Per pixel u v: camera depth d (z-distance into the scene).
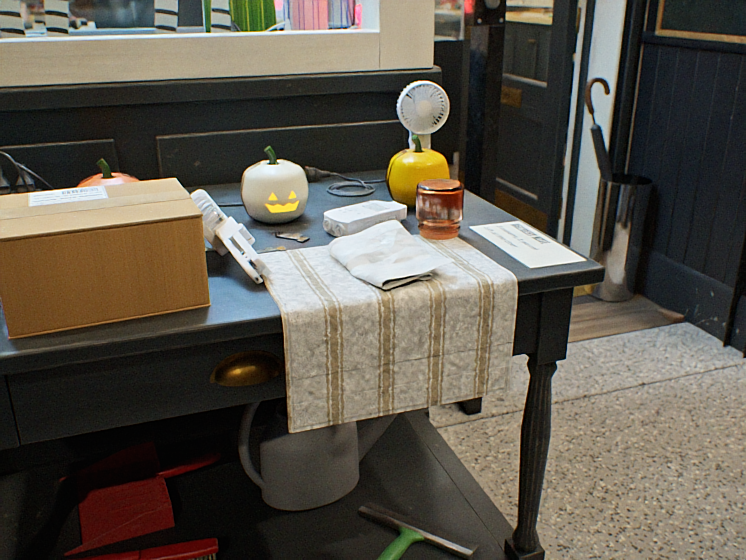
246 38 1.524
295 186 1.284
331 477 1.498
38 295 0.894
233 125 1.578
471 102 1.914
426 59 1.671
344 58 1.607
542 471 1.287
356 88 1.619
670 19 2.676
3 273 0.869
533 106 3.312
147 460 1.657
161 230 0.927
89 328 0.925
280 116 1.605
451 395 1.091
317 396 1.015
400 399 1.063
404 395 1.063
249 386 1.033
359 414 1.048
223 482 1.588
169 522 1.454
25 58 1.402
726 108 2.500
